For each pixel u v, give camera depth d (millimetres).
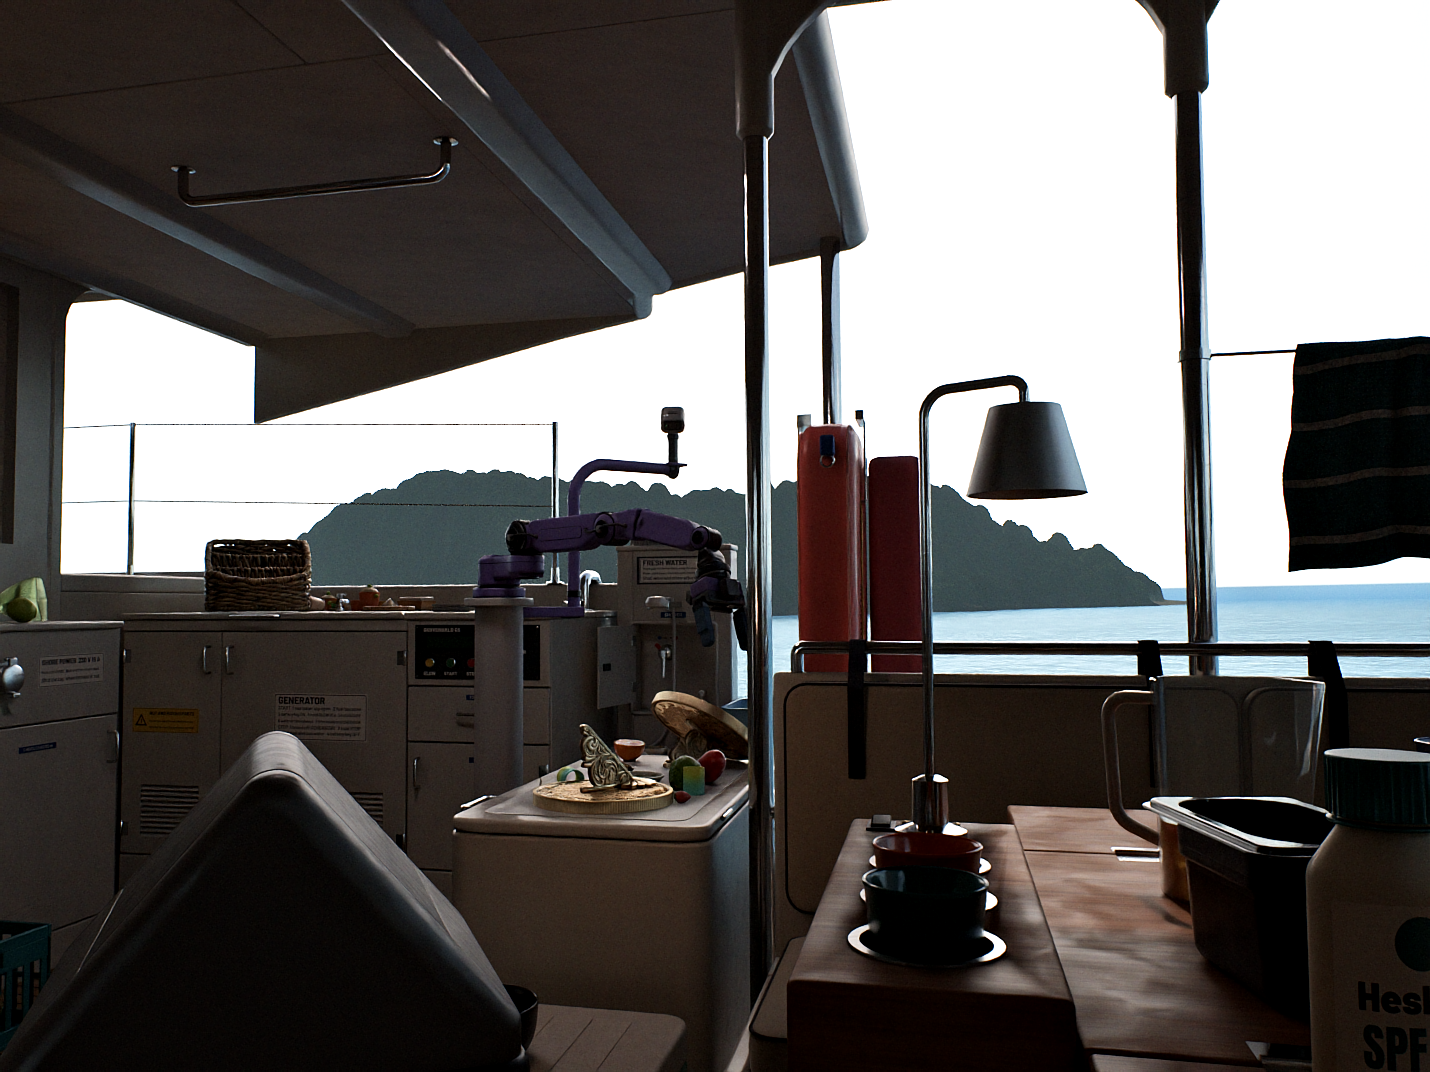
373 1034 847
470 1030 869
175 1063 805
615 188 3006
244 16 2120
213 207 3134
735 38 2023
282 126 2607
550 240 3432
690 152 2769
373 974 849
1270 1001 655
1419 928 481
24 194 3028
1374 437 1740
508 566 2665
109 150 2739
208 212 3173
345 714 3643
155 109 2514
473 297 4064
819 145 2722
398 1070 851
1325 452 1761
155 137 2664
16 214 3182
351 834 868
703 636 2167
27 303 3523
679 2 2078
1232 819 776
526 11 2107
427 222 3265
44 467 3579
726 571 2223
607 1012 1737
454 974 870
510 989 1610
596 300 4112
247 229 3318
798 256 3570
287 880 834
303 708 3679
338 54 2268
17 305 3492
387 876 871
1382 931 483
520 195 3054
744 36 2002
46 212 3167
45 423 3586
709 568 2221
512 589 2729
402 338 4530
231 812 835
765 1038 1371
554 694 3529
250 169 2862
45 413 3587
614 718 4169
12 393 3481
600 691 3790
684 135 2668
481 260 3628
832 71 2358
